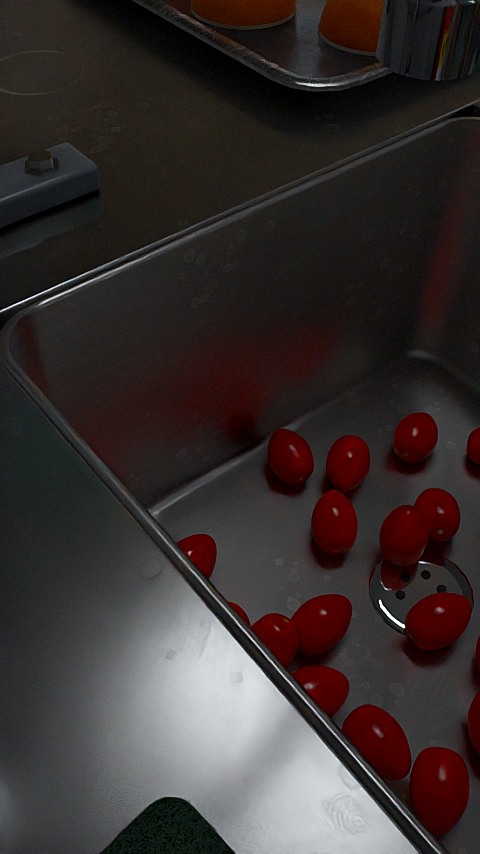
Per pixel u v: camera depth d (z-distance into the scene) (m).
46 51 0.550
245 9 0.563
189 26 0.537
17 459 0.313
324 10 0.560
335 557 0.514
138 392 0.457
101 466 0.312
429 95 0.514
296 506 0.540
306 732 0.244
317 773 0.236
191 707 0.249
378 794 0.234
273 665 0.259
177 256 0.412
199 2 0.575
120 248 0.403
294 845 0.223
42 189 0.413
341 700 0.432
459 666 0.466
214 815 0.228
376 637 0.477
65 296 0.381
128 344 0.428
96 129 0.481
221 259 0.435
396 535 0.490
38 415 0.328
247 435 0.561
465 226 0.549
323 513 0.503
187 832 0.195
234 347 0.490
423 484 0.553
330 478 0.538
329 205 0.467
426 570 0.507
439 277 0.585
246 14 0.564
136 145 0.469
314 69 0.535
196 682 0.254
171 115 0.493
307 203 0.453
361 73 0.494
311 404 0.593
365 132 0.482
